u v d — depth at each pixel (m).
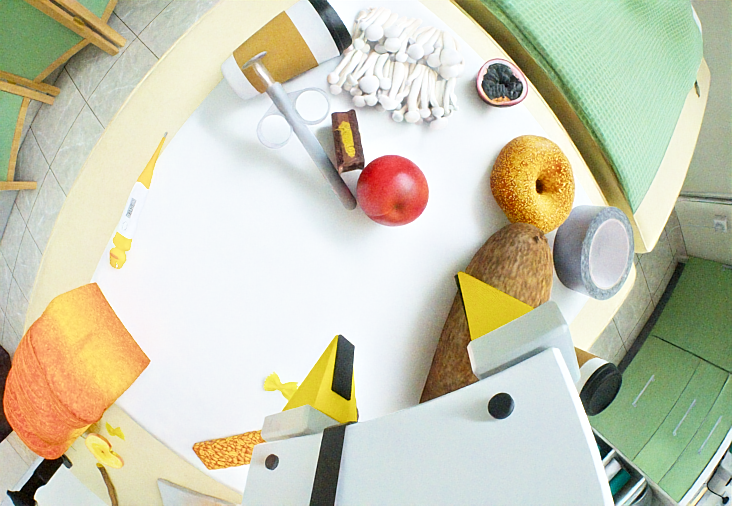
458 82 0.278
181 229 0.264
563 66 0.271
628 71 0.282
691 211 1.002
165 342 0.278
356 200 0.284
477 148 0.292
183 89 0.242
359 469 0.068
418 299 0.308
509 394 0.060
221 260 0.275
